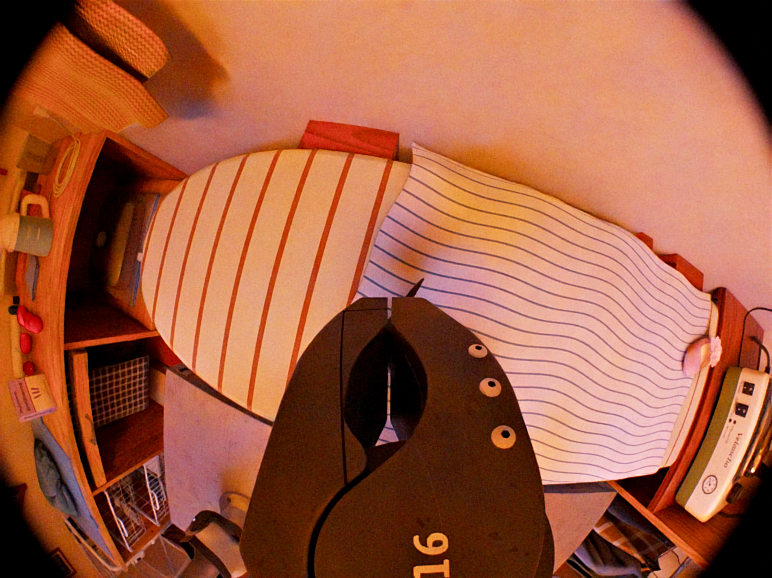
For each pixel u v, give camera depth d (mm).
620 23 71
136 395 802
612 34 85
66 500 298
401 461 51
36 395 276
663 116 122
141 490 838
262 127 392
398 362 100
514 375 299
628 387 289
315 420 59
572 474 289
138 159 541
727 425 207
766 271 133
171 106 314
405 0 129
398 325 95
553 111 204
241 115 354
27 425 341
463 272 302
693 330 280
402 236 305
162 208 323
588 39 103
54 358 333
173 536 1145
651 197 240
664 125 130
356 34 177
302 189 312
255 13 146
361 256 309
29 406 235
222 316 316
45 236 308
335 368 74
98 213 720
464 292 302
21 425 304
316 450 53
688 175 158
